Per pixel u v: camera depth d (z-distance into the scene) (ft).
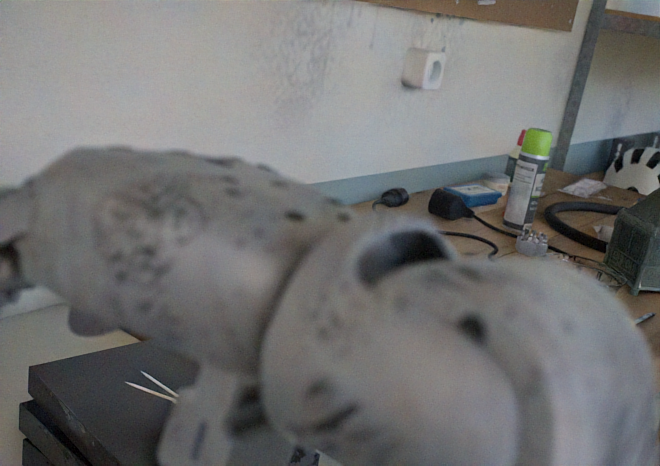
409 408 0.446
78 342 2.804
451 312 0.462
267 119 3.773
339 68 4.088
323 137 4.170
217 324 0.559
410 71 4.534
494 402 0.428
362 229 0.533
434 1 4.438
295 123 3.949
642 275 3.798
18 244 0.681
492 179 5.377
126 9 2.948
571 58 6.502
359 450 0.477
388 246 0.613
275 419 0.538
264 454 0.668
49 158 2.894
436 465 0.439
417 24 4.531
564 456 0.421
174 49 3.190
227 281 0.552
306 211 0.610
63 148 2.927
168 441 0.693
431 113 4.984
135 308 0.577
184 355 2.322
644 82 8.279
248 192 0.622
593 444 0.428
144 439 1.889
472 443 0.429
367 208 4.534
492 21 5.227
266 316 0.545
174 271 0.560
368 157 4.575
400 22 4.389
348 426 0.478
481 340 0.448
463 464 0.432
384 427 0.457
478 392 0.430
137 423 1.948
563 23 5.939
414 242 0.624
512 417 0.429
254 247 0.552
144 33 3.048
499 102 5.704
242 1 3.399
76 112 2.921
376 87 4.409
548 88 6.326
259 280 0.544
